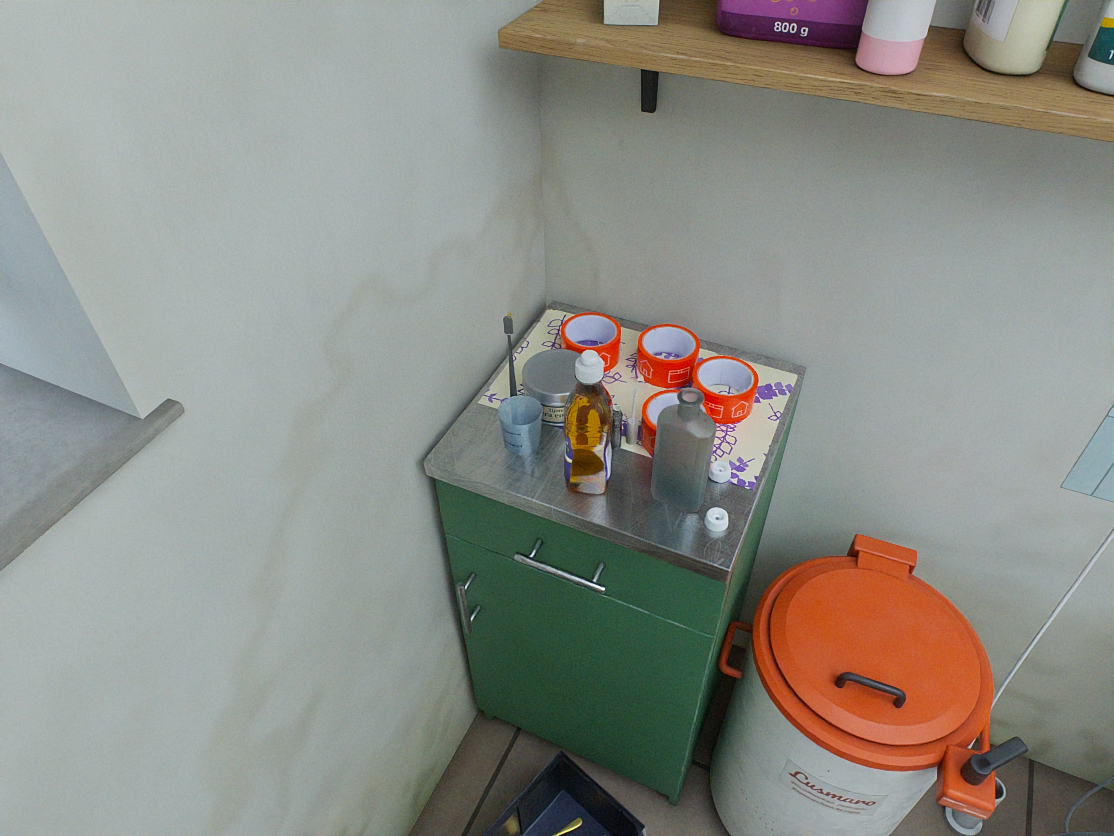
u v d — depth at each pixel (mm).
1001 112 720
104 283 582
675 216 1168
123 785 757
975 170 947
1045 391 1090
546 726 1544
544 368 1133
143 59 558
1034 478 1188
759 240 1133
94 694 690
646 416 1073
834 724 1083
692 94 1039
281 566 892
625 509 1022
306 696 1027
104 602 670
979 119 732
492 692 1552
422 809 1575
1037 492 1201
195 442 714
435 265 1010
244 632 864
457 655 1502
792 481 1411
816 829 1262
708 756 1642
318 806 1150
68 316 591
